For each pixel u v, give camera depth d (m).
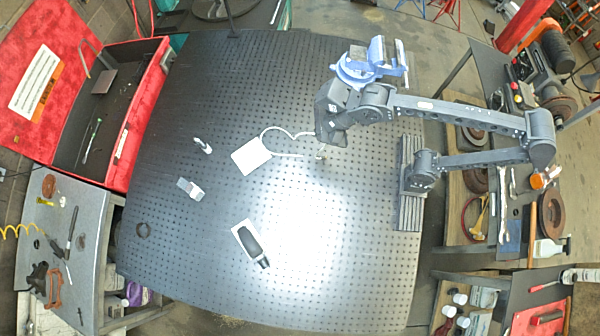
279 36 1.085
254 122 0.958
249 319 0.735
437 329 1.210
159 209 0.848
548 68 0.771
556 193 0.851
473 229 1.362
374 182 0.877
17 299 0.566
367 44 1.072
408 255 0.797
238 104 0.973
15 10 0.448
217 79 1.014
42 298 0.630
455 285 1.313
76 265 0.705
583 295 0.541
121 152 0.915
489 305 1.071
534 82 0.896
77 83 0.953
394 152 0.911
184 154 0.913
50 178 0.805
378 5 2.331
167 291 0.755
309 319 0.737
